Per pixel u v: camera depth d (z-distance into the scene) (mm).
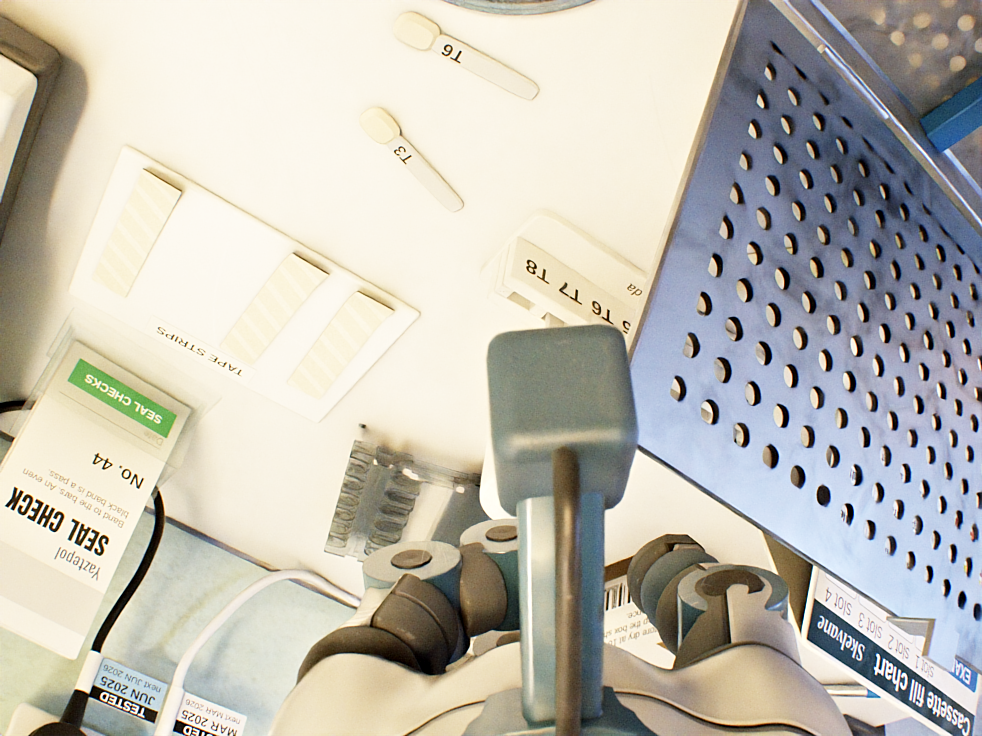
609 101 298
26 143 313
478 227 350
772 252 207
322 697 141
